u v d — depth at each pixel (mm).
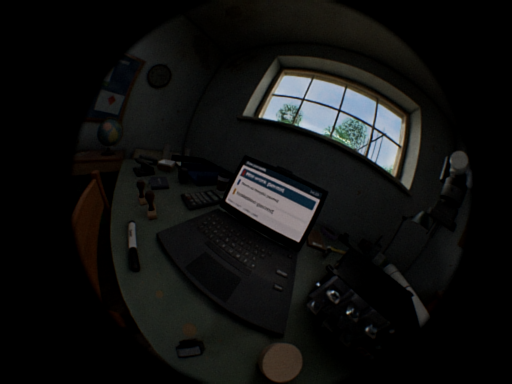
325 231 495
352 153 497
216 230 242
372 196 496
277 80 726
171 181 355
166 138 844
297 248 282
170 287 76
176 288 82
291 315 109
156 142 738
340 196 585
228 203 338
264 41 423
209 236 213
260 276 172
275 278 178
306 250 329
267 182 324
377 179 468
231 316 85
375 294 70
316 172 623
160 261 100
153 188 237
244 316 86
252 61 605
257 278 165
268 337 64
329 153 573
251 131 739
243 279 152
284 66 639
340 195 584
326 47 312
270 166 331
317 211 287
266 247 265
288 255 260
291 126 598
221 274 143
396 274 168
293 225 293
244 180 339
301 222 291
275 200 313
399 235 402
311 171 633
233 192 340
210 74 763
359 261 165
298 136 626
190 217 250
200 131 971
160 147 821
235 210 330
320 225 612
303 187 304
